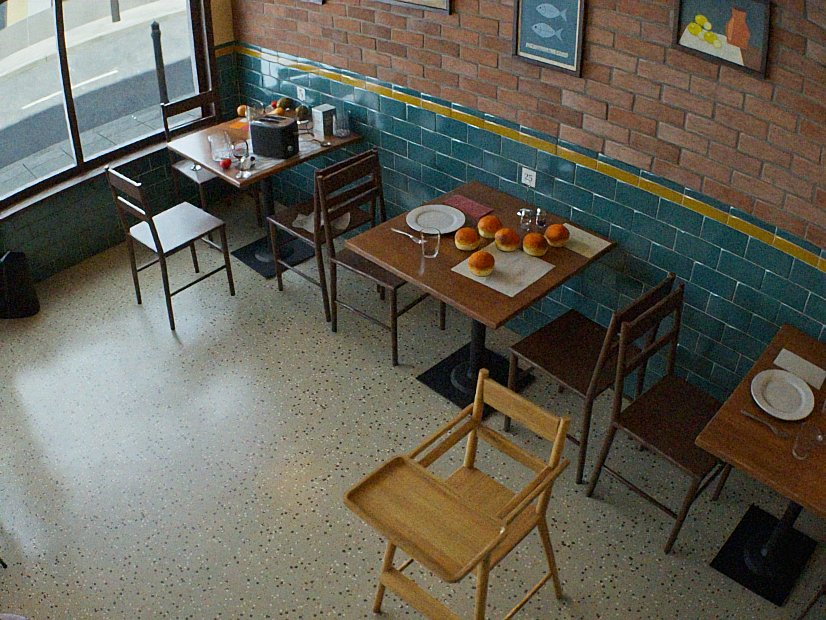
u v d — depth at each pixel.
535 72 2.864
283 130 3.524
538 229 3.011
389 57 3.455
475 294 2.628
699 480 2.249
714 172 2.456
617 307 3.089
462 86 3.196
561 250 2.873
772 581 2.319
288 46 4.018
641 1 2.352
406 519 1.795
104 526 2.635
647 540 2.581
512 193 3.262
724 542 2.531
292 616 2.349
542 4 2.665
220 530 2.657
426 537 1.747
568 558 2.539
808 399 2.087
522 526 2.009
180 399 3.269
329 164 4.218
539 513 2.038
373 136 3.812
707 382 2.872
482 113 3.180
